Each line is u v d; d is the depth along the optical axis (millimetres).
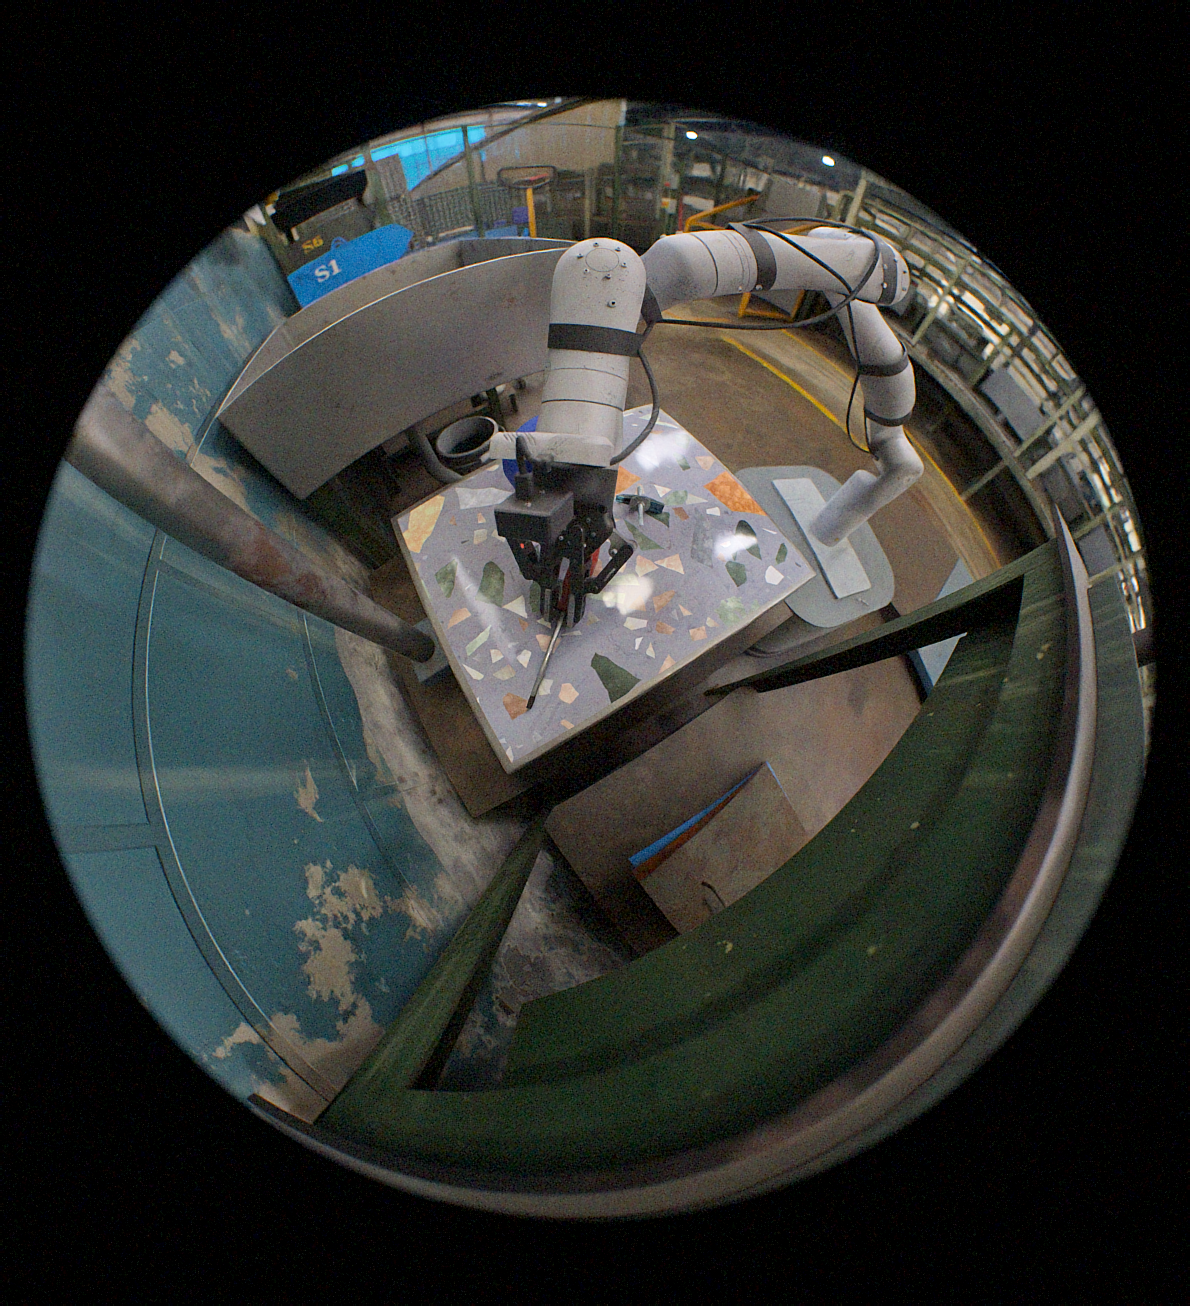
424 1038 71
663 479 400
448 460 863
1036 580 71
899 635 275
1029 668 56
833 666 411
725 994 85
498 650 347
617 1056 70
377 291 353
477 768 424
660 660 345
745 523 386
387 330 198
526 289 229
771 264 103
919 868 53
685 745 644
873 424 328
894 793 129
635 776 631
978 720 104
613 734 436
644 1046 72
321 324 341
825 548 633
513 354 320
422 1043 67
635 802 619
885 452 359
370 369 232
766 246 88
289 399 191
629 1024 89
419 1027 80
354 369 218
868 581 617
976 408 638
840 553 631
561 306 142
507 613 356
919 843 86
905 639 268
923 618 209
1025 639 66
